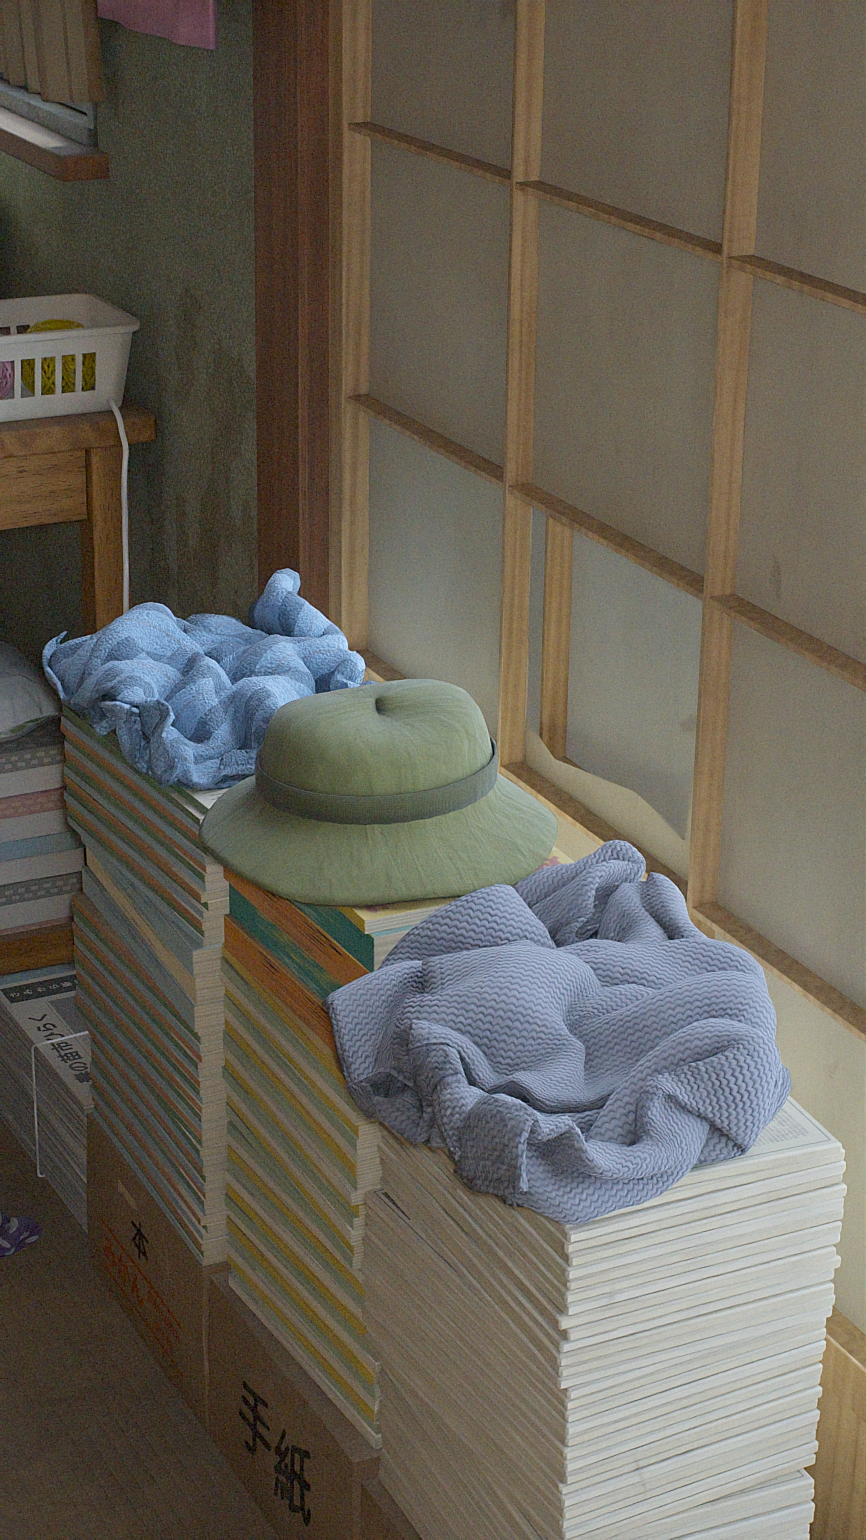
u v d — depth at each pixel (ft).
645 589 6.897
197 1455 7.678
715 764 6.420
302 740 6.425
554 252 6.791
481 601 7.464
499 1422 5.924
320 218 7.758
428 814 6.416
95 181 9.322
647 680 6.961
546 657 7.289
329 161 7.704
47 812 9.948
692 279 6.229
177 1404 7.901
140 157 8.898
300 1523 7.145
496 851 6.461
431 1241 6.129
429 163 7.334
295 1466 7.105
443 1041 5.548
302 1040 6.698
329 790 6.392
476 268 7.183
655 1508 5.882
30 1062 8.996
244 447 8.475
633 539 6.642
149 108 8.757
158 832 7.354
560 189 6.678
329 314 7.868
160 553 9.314
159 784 7.090
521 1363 5.791
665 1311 5.666
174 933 7.303
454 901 6.132
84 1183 8.652
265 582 8.386
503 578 7.155
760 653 6.218
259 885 6.384
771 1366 5.899
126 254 9.158
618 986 5.783
